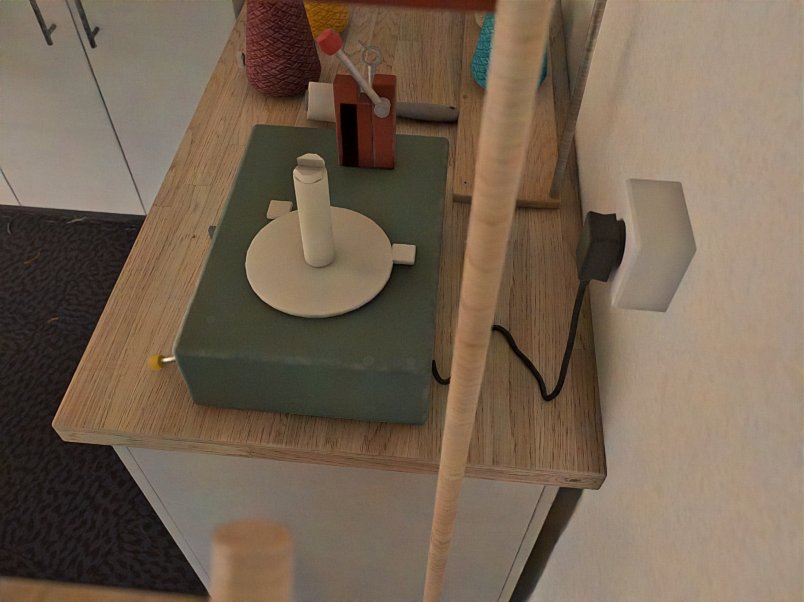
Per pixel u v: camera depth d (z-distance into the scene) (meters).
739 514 0.398
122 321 0.793
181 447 0.722
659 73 0.622
